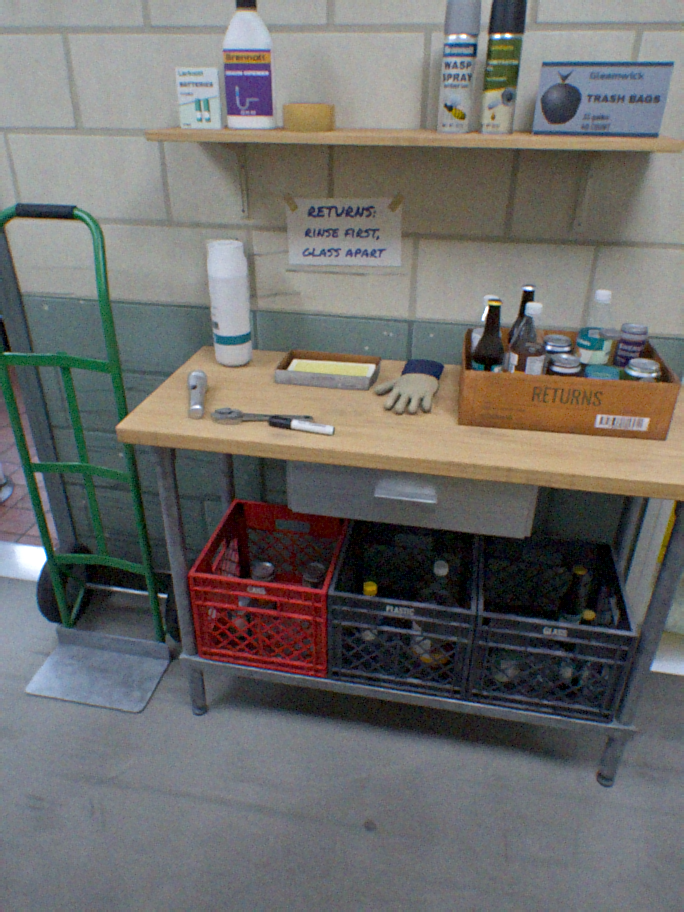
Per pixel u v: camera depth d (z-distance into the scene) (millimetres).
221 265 1476
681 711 1823
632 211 1407
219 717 1797
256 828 1531
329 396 1463
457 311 1582
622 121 1190
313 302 1641
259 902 1393
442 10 1303
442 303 1580
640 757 1697
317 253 1579
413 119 1405
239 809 1570
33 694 1854
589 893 1412
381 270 1571
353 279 1594
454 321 1597
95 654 1983
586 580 1878
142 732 1755
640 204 1398
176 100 1478
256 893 1408
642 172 1369
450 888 1419
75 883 1424
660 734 1758
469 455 1234
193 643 1676
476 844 1501
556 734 1756
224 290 1502
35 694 1853
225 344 1566
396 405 1381
